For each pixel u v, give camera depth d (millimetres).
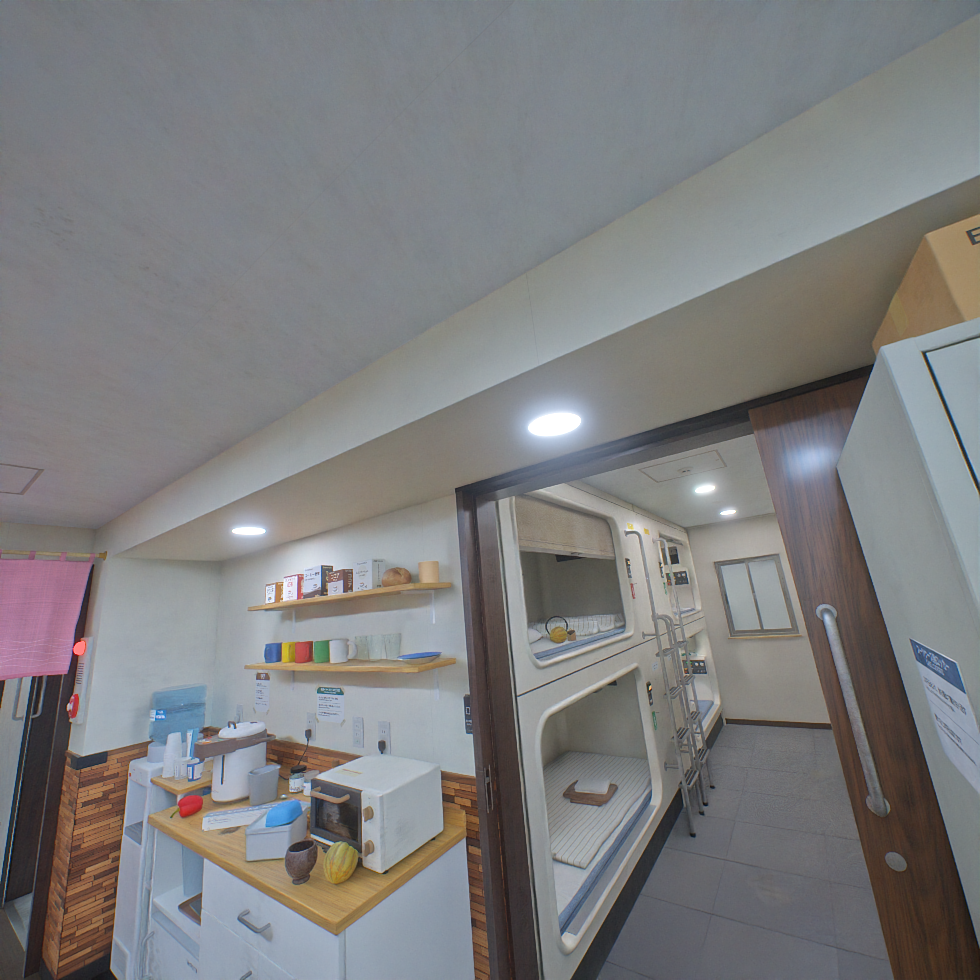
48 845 2118
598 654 2380
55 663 2156
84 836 2033
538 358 850
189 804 1665
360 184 688
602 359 844
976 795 528
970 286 492
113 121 565
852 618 909
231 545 2348
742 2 505
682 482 3117
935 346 432
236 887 1286
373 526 1983
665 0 498
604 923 1876
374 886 1135
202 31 487
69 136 576
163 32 484
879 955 1690
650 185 735
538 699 1788
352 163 654
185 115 568
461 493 1615
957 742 547
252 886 1221
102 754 2146
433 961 1200
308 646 1917
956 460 409
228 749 1786
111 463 1677
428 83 561
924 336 438
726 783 3377
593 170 700
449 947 1255
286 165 647
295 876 1163
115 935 1973
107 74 515
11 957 2089
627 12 507
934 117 539
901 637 741
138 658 2373
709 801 3119
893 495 562
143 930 1843
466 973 1282
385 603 1850
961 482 404
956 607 437
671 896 2175
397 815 1240
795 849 2447
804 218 611
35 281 804
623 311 758
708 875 2307
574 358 832
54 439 1435
